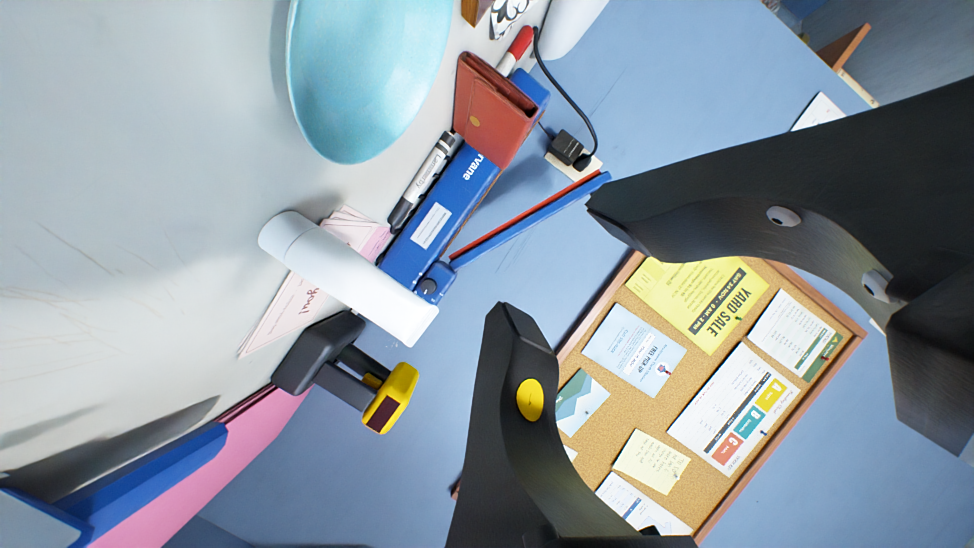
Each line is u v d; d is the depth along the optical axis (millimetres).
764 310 627
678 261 71
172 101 91
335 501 618
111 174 89
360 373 403
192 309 157
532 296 603
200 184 116
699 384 634
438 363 604
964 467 710
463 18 212
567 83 568
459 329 600
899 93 1644
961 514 723
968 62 1433
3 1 57
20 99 66
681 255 69
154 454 173
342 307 424
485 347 87
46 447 131
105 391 140
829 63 654
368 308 181
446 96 273
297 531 619
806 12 3086
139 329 135
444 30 164
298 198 176
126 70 78
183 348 171
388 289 174
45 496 149
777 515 690
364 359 407
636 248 78
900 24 1946
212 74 96
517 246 592
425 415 613
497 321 90
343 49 131
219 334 194
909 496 708
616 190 75
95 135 81
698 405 634
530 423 72
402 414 610
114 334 125
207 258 144
